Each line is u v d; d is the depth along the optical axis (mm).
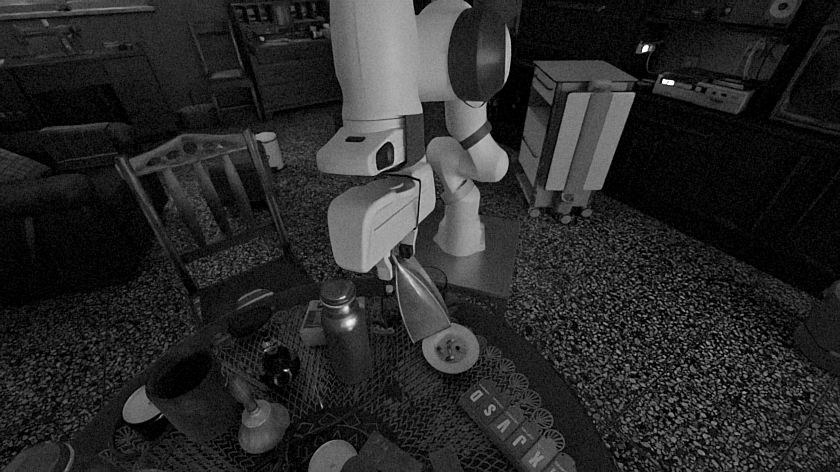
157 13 3282
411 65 346
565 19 2531
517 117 3371
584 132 1892
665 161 2154
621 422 1330
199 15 3452
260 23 3582
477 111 905
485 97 415
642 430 1307
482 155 988
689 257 2054
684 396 1407
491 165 999
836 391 1420
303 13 3907
